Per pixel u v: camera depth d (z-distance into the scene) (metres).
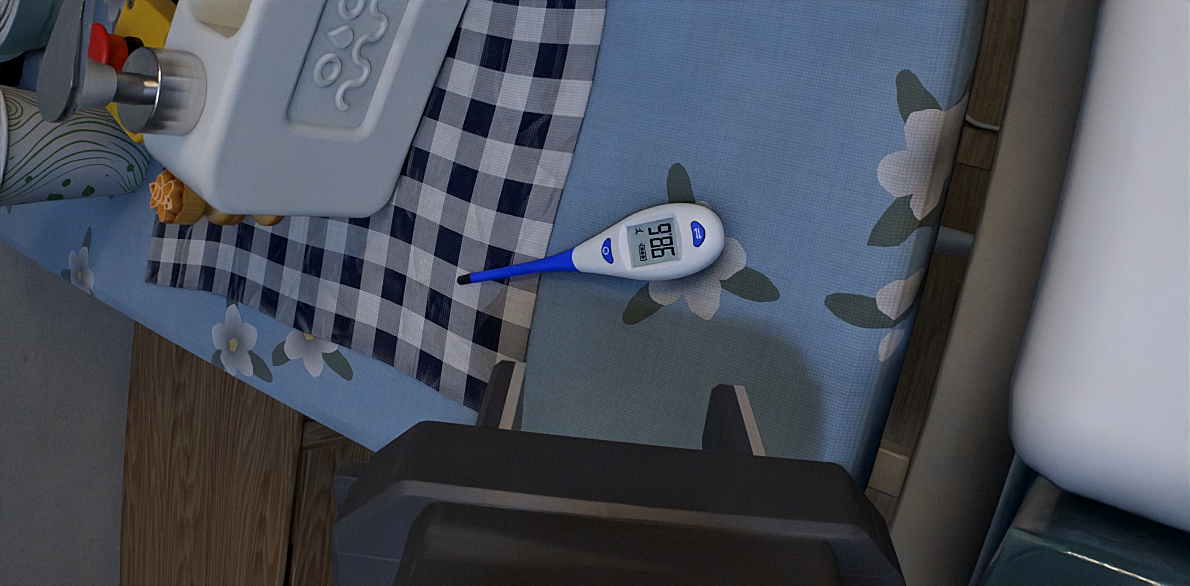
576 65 0.384
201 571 1.338
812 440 0.339
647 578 0.166
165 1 0.483
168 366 1.346
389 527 0.184
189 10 0.353
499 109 0.407
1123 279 0.161
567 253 0.381
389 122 0.412
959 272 1.149
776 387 0.346
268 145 0.365
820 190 0.332
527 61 0.397
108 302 0.603
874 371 0.328
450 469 0.185
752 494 0.187
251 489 1.250
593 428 0.391
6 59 0.619
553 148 0.393
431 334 0.435
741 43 0.345
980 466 0.332
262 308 0.502
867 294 0.325
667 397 0.371
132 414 1.416
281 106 0.360
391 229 0.446
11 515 1.305
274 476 1.219
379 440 0.460
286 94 0.359
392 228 0.445
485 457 0.190
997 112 1.107
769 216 0.344
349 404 0.469
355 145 0.403
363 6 0.367
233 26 0.368
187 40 0.351
